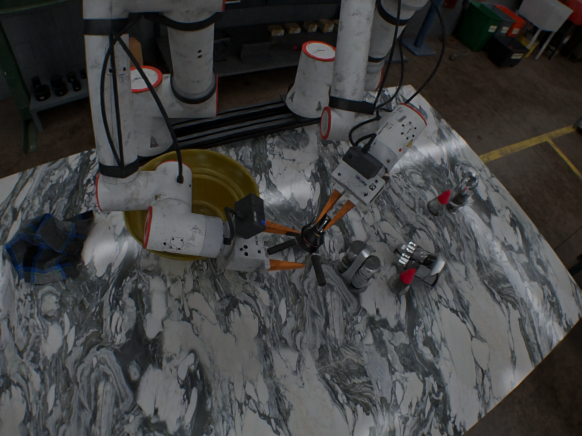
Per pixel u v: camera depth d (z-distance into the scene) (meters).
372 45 0.922
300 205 1.014
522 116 3.207
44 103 1.931
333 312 0.855
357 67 0.745
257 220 0.606
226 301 0.824
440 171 1.203
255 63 2.421
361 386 0.765
